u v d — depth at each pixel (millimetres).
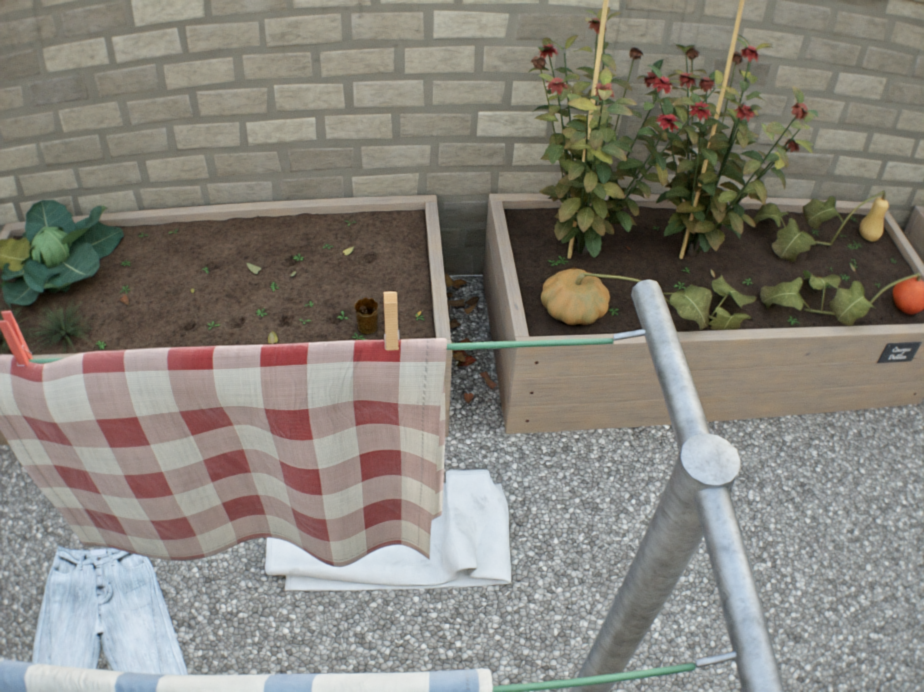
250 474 800
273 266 2774
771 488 2706
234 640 2253
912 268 2953
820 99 2837
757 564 2495
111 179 2843
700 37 2629
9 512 2478
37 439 696
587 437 2843
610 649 806
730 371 2697
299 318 2604
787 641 2295
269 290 2703
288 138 2819
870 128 2946
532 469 2742
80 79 2506
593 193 2616
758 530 2586
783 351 2646
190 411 693
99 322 2558
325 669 2212
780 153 2297
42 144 2673
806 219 2930
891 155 3053
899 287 2736
